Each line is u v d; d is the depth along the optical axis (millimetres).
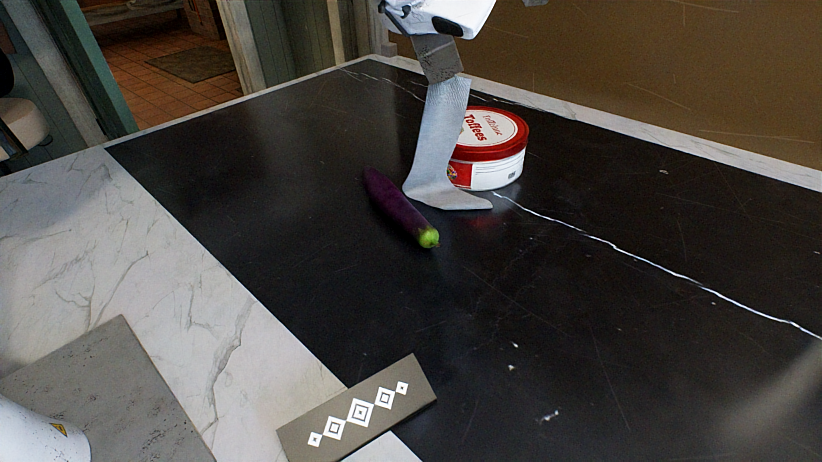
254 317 530
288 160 834
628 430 407
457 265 590
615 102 938
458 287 558
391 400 420
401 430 413
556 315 517
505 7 1008
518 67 1062
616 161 794
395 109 1009
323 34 2503
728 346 476
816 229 626
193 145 896
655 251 600
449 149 661
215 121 987
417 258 604
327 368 469
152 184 780
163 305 550
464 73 1188
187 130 954
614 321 507
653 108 889
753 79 751
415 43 450
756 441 395
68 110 2032
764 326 495
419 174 682
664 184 730
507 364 466
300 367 472
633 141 852
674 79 836
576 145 846
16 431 328
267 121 979
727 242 610
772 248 597
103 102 1699
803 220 643
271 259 611
